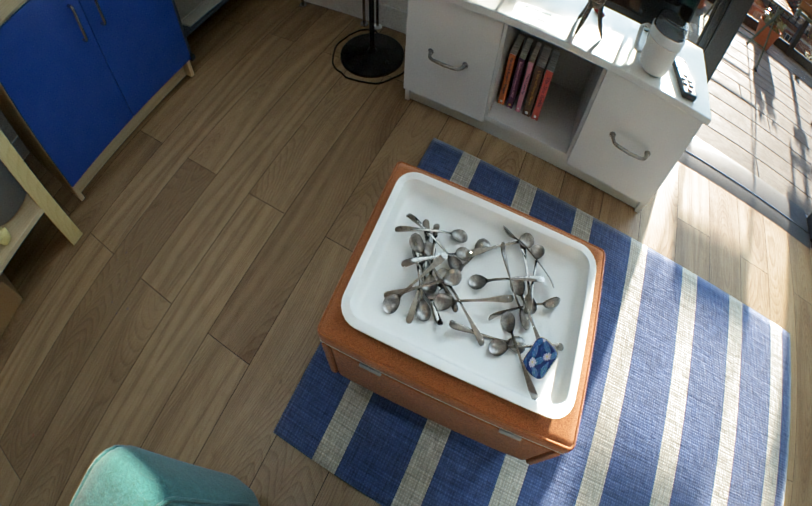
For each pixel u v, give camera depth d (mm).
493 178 1349
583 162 1294
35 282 1083
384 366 682
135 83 1282
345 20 1774
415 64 1359
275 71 1583
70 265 1124
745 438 954
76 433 886
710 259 1260
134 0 1132
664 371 1058
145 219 1222
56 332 1013
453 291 731
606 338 1104
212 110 1468
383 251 776
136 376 983
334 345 707
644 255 1239
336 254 1198
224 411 966
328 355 783
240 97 1504
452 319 722
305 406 980
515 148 1436
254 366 1028
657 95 982
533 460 767
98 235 1184
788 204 1419
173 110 1467
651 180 1191
